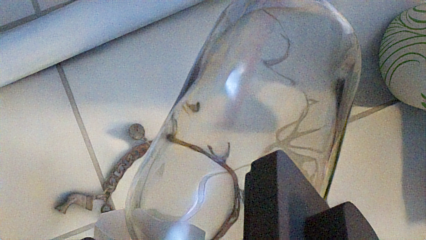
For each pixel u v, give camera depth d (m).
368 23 0.327
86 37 0.284
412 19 0.305
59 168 0.314
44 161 0.313
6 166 0.311
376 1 0.327
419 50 0.288
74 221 0.316
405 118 0.333
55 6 0.308
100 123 0.314
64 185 0.315
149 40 0.314
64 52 0.286
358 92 0.329
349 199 0.333
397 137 0.334
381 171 0.334
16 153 0.311
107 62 0.313
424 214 0.339
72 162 0.314
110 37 0.289
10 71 0.286
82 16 0.281
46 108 0.311
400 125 0.333
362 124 0.331
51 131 0.312
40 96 0.310
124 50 0.313
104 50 0.312
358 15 0.326
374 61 0.329
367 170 0.333
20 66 0.286
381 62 0.326
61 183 0.314
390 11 0.328
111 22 0.282
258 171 0.108
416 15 0.304
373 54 0.329
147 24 0.292
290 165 0.111
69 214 0.316
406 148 0.335
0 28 0.306
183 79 0.318
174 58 0.316
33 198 0.313
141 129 0.310
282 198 0.101
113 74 0.313
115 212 0.184
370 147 0.332
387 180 0.335
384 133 0.333
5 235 0.313
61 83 0.311
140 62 0.315
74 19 0.282
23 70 0.287
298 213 0.104
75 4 0.286
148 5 0.280
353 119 0.330
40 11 0.307
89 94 0.313
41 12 0.307
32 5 0.307
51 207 0.315
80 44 0.285
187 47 0.317
